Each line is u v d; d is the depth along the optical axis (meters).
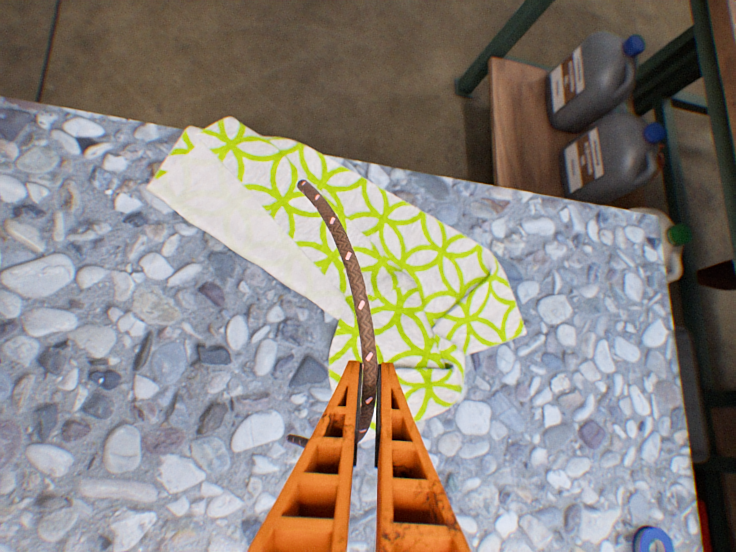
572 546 0.630
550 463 0.648
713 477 1.484
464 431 0.620
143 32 1.443
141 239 0.552
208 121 1.443
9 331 0.493
